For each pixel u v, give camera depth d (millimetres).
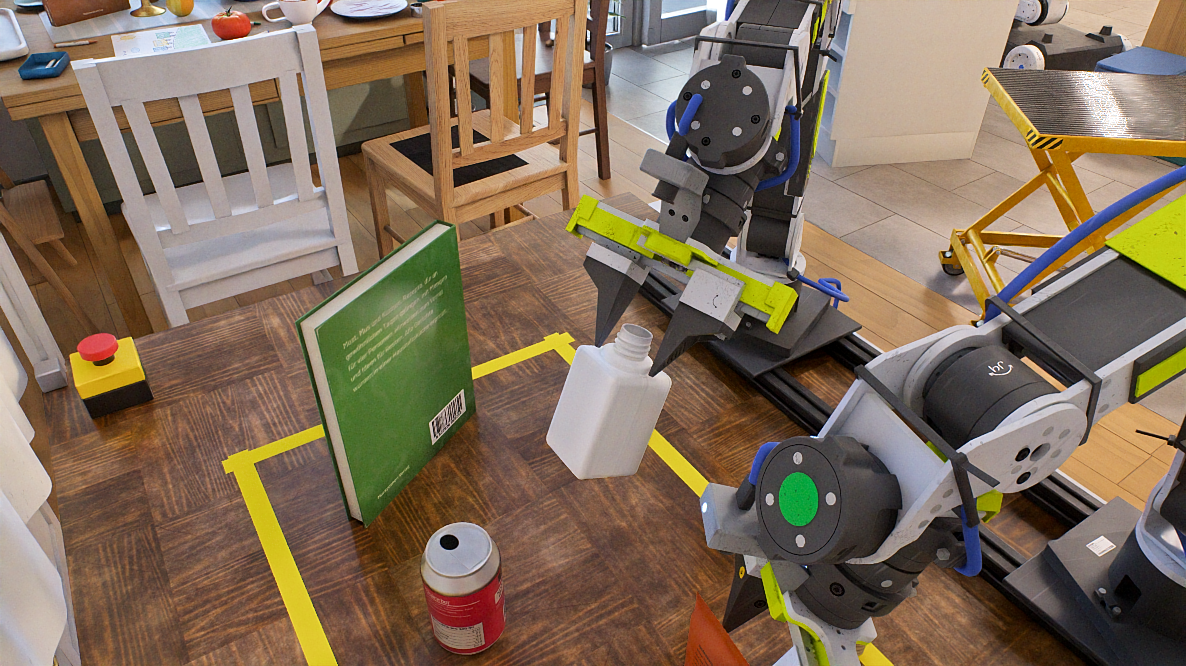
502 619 711
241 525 829
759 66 573
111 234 1978
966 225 2786
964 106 3073
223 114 2822
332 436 764
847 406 424
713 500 444
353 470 778
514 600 761
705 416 964
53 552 1516
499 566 677
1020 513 848
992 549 780
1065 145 1847
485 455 910
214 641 725
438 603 664
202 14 2148
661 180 544
